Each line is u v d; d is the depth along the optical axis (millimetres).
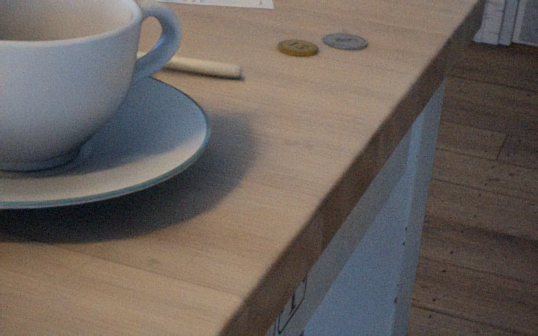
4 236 385
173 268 374
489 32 3185
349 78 574
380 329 810
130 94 483
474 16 738
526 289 1865
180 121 454
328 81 567
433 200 2166
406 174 753
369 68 592
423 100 610
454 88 2805
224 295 360
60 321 338
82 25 458
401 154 718
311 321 830
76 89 392
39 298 349
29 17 461
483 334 1720
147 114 466
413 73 590
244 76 563
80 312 344
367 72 585
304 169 460
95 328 336
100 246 384
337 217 462
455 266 1920
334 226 460
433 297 1814
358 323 815
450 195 2195
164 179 396
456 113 2635
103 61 395
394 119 538
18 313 340
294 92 547
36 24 462
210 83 549
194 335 337
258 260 384
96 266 371
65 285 358
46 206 370
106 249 383
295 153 475
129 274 368
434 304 1794
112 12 446
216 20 652
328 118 518
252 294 366
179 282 366
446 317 1759
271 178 449
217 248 390
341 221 471
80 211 408
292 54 601
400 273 787
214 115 509
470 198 2190
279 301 398
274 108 524
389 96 553
